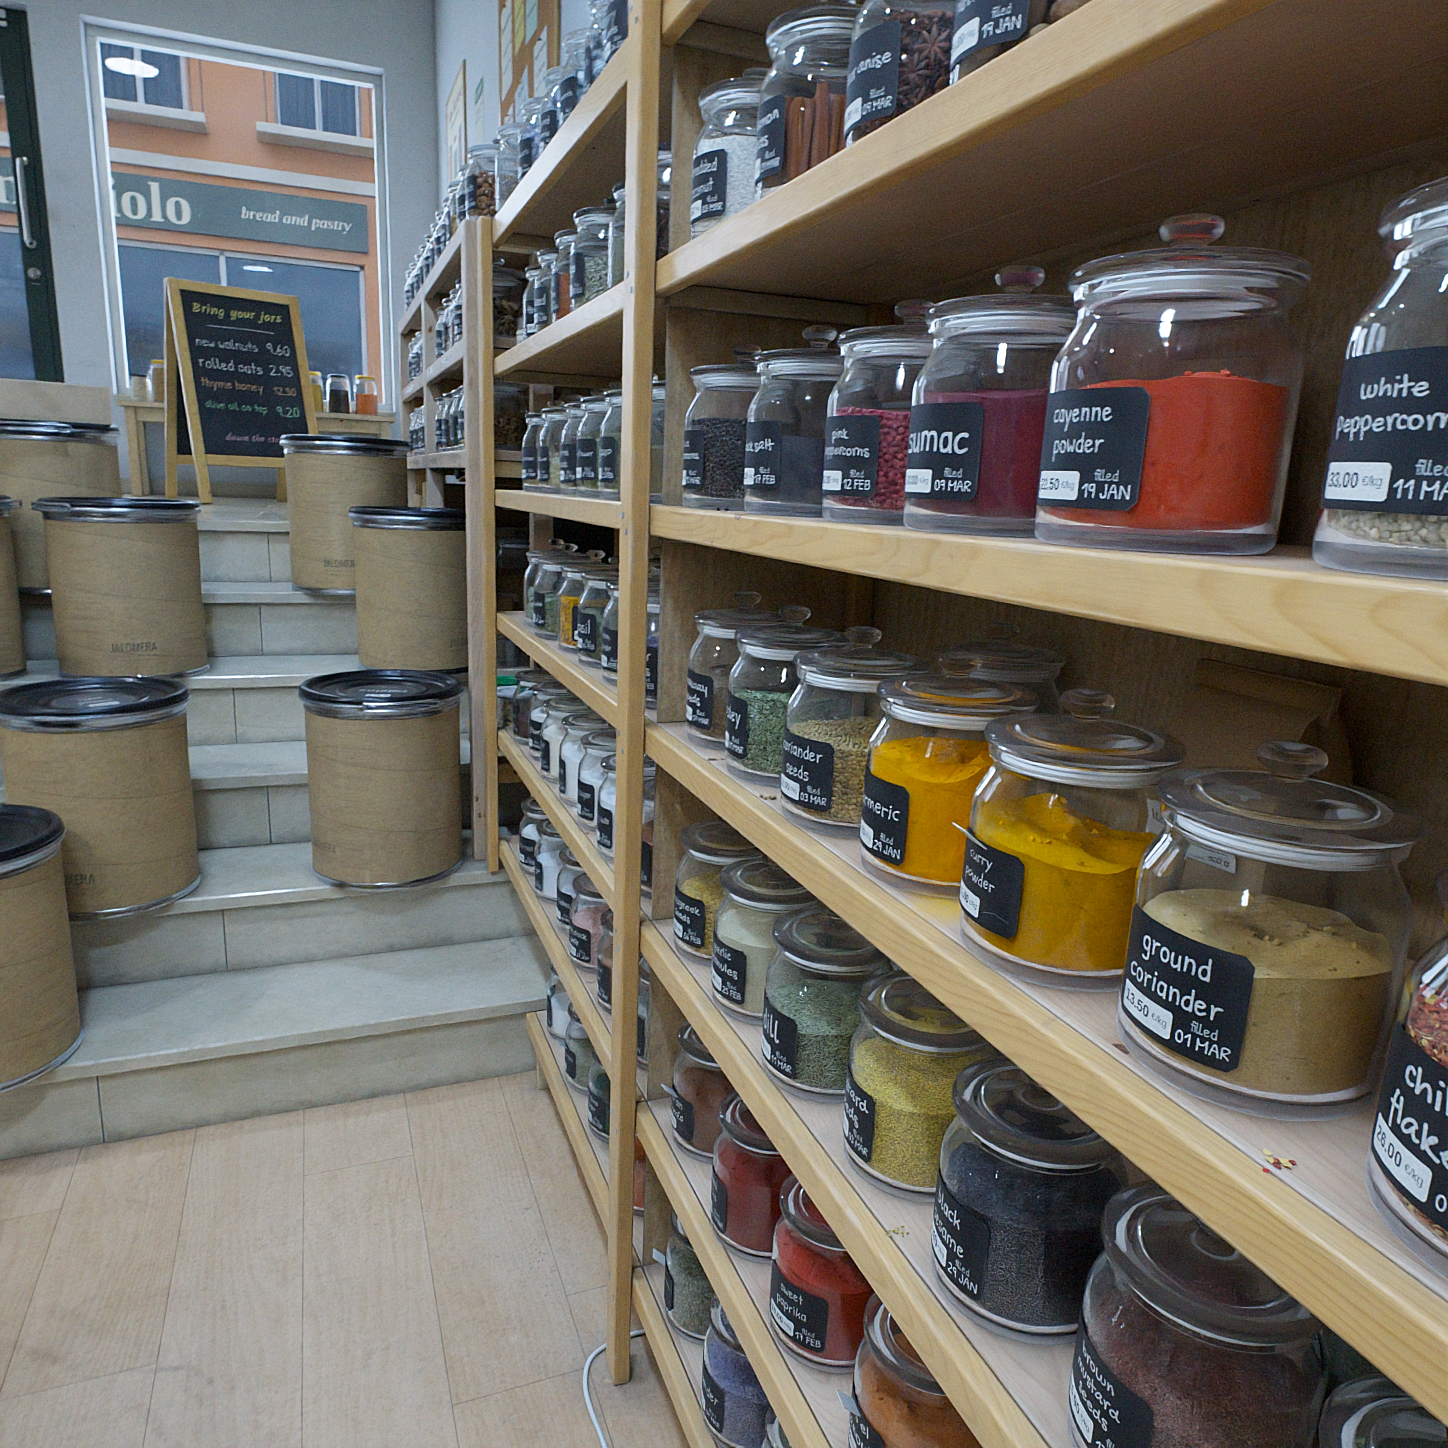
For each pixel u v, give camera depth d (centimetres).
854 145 70.9
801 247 94.9
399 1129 198.6
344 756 213.6
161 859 206.8
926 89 72.5
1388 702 68.4
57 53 460.7
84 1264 162.0
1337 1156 46.5
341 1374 144.2
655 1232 142.9
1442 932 65.8
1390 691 68.2
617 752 126.2
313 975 220.1
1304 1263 41.8
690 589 123.2
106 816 197.6
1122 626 90.6
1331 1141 47.6
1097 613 51.0
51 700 205.2
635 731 122.7
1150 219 80.8
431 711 218.0
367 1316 154.3
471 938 238.8
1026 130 62.5
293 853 240.1
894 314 122.9
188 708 258.5
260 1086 199.2
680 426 118.2
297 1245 167.8
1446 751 65.0
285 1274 161.7
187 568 251.4
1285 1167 45.6
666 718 125.8
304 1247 167.5
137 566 240.7
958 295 110.8
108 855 199.2
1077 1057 54.1
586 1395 141.8
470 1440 135.1
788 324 120.1
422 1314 155.1
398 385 543.0
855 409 78.7
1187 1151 47.3
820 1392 94.2
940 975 65.8
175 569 247.7
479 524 222.9
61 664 247.0
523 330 202.6
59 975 182.6
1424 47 49.2
